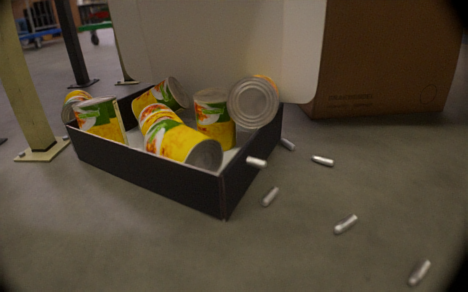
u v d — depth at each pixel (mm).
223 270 240
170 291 221
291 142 455
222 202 279
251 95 336
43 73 1204
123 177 372
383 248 247
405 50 464
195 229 287
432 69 490
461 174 341
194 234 281
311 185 347
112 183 370
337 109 526
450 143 424
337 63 471
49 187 364
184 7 421
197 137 311
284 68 392
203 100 395
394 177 350
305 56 351
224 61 442
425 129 478
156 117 403
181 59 488
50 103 737
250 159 311
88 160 411
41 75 1162
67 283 225
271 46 385
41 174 395
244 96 339
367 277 220
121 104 493
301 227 282
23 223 295
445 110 564
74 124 408
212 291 221
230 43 417
